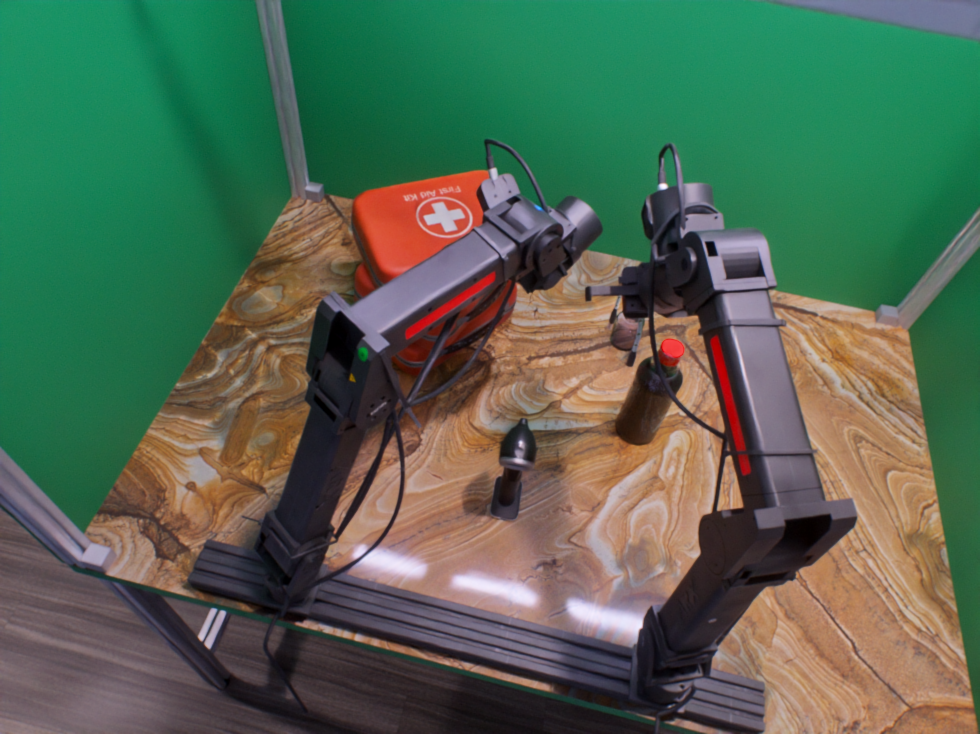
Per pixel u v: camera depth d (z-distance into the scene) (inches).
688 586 28.33
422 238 41.40
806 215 48.77
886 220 47.66
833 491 44.41
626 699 35.79
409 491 42.23
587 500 42.75
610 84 44.56
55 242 31.95
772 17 39.34
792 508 21.71
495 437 44.91
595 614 38.68
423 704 63.34
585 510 42.35
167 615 48.15
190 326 45.60
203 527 39.95
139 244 38.21
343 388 27.42
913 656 38.61
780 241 50.95
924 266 49.83
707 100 43.94
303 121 52.23
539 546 40.78
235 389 45.60
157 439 43.03
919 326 51.57
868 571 41.38
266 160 50.95
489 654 35.87
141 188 37.27
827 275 52.36
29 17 27.77
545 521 41.73
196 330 46.49
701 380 48.88
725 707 35.40
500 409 46.21
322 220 55.54
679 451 45.32
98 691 62.01
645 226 31.39
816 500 22.07
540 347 49.56
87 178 33.06
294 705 62.51
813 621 39.35
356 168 54.59
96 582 67.56
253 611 37.41
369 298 27.01
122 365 39.19
